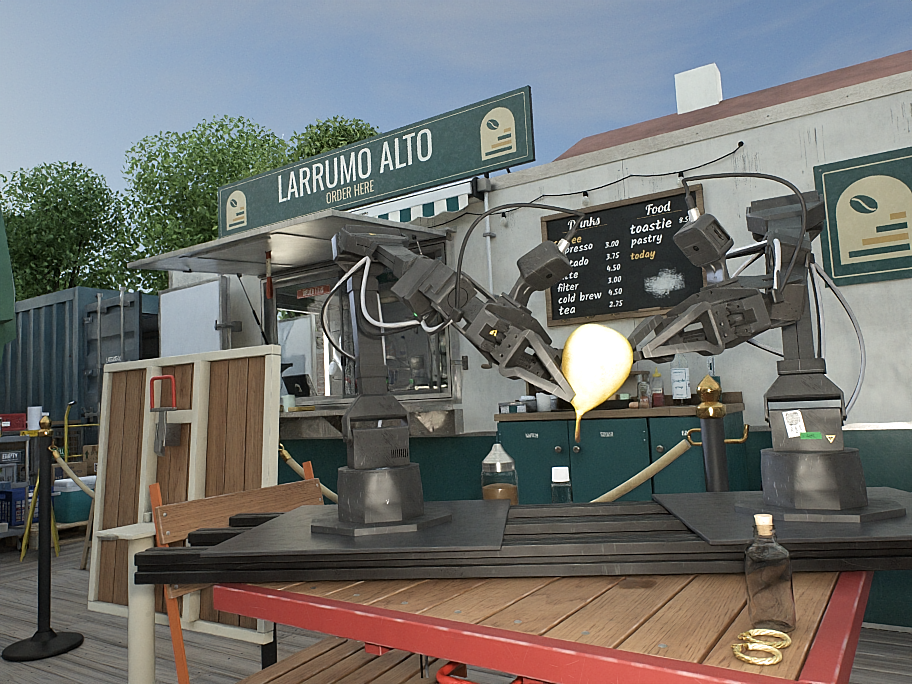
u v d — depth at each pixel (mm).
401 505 955
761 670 522
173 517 1193
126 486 1889
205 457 1729
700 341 659
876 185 2691
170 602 1157
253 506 1352
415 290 814
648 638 602
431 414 3698
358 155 4271
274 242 3475
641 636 607
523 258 724
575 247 3376
